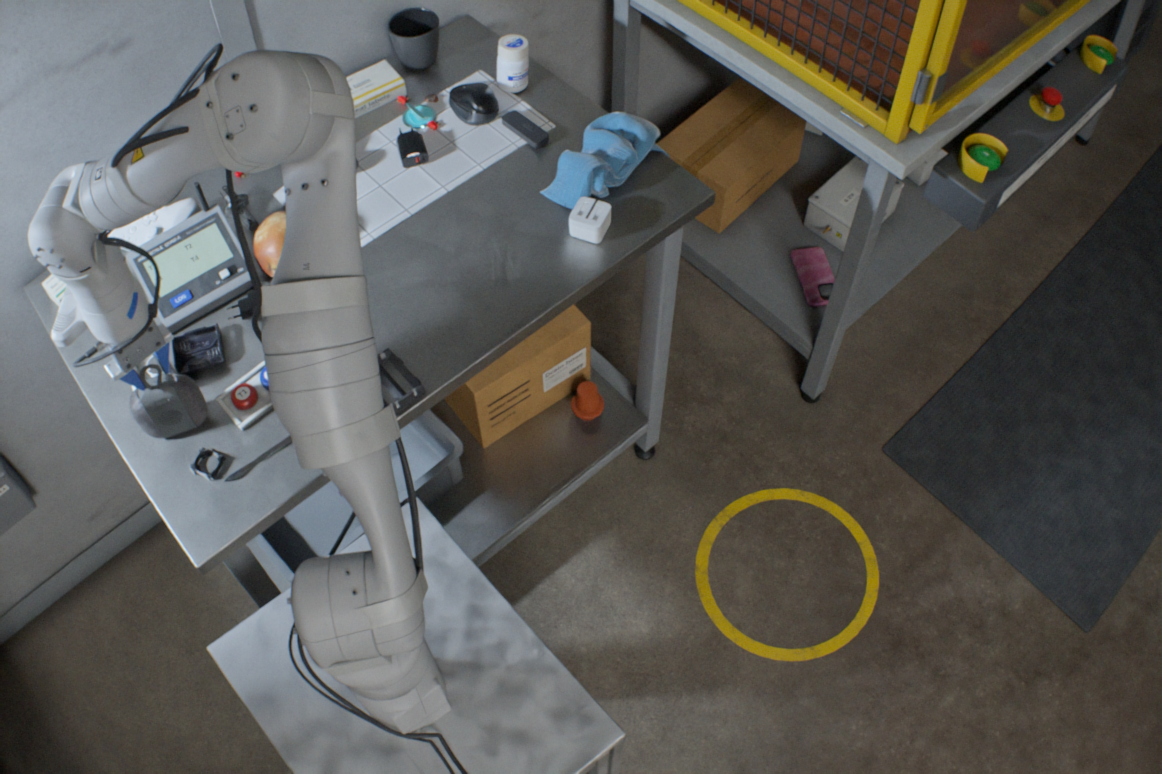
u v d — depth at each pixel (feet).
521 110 5.212
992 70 5.195
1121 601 6.387
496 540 6.098
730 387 7.391
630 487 6.950
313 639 2.621
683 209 4.838
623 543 6.721
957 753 5.869
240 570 4.260
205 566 3.862
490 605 3.745
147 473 4.052
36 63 3.945
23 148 4.188
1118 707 5.952
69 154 4.428
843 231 7.175
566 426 6.533
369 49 5.444
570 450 6.437
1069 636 6.269
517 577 6.588
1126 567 6.512
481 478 6.328
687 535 6.750
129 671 6.156
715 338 7.630
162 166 2.593
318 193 2.623
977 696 6.075
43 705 5.969
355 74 5.267
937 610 6.419
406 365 4.350
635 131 5.012
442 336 4.433
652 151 5.056
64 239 2.897
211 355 4.372
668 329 5.843
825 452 7.090
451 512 6.199
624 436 6.492
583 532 6.766
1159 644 6.182
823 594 6.504
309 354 2.518
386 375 4.298
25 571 6.010
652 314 5.674
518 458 6.406
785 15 5.646
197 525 3.925
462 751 3.436
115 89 4.394
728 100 7.519
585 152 5.014
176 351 4.313
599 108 5.233
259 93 2.356
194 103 2.472
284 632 3.672
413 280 4.605
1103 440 7.099
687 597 6.507
